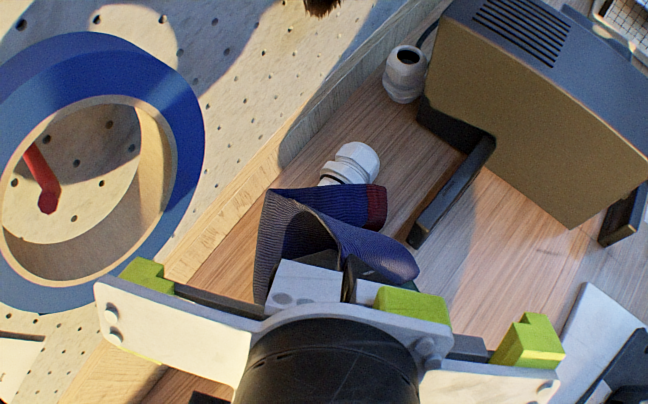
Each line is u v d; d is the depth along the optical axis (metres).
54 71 0.088
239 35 0.208
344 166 0.319
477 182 0.354
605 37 0.401
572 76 0.216
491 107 0.279
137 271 0.130
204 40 0.188
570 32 0.230
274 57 0.251
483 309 0.314
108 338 0.117
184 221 0.281
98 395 0.306
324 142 0.378
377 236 0.248
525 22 0.236
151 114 0.130
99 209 0.195
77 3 0.114
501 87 0.255
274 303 0.117
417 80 0.348
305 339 0.097
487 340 0.304
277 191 0.330
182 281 0.332
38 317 0.187
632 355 0.262
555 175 0.283
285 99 0.298
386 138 0.375
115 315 0.112
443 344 0.105
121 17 0.136
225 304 0.132
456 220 0.343
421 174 0.360
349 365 0.088
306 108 0.335
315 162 0.371
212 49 0.198
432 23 0.419
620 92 0.211
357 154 0.327
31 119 0.089
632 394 0.226
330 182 0.319
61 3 0.107
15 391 0.187
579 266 0.318
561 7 0.409
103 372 0.293
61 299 0.134
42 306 0.126
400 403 0.084
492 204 0.346
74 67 0.093
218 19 0.186
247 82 0.244
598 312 0.290
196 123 0.152
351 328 0.101
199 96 0.214
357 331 0.100
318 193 0.319
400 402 0.084
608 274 0.311
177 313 0.110
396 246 0.257
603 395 0.254
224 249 0.348
